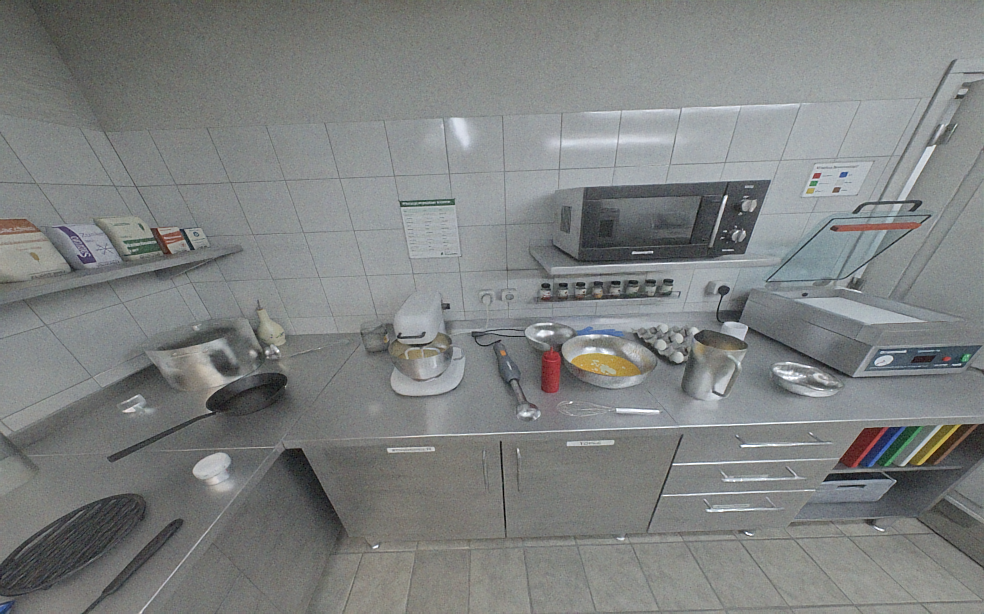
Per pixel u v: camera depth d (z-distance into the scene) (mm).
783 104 1038
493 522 1040
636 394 922
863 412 814
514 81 997
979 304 1019
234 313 1399
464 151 1094
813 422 789
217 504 632
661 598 1006
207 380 1026
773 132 1078
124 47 943
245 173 1118
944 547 1113
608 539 1182
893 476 1156
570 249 982
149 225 1172
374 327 1197
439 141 1077
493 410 878
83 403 929
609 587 1038
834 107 1044
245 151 1084
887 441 920
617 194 802
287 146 1078
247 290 1344
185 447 787
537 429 800
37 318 864
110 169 1059
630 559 1115
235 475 699
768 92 1021
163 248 1038
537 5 910
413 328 866
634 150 1099
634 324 1408
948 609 952
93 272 781
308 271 1305
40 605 480
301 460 945
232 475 699
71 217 950
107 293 1027
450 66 976
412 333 873
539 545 1172
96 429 866
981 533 1045
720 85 1010
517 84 1001
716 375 831
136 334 1104
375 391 988
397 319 870
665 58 974
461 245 1252
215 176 1122
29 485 695
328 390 1003
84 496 662
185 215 1187
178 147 1075
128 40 935
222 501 638
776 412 826
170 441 810
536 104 1029
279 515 835
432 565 1122
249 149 1081
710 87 1012
